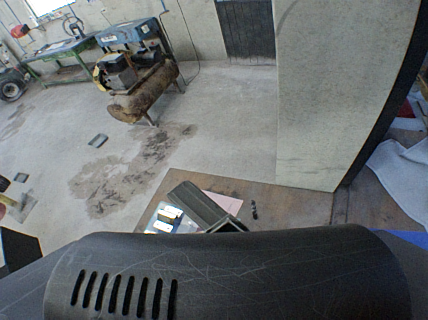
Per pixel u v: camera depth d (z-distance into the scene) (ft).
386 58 0.678
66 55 9.292
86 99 10.116
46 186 6.692
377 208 1.562
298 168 1.590
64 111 9.843
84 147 7.622
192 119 7.468
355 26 0.619
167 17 8.528
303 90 0.968
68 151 7.672
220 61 10.001
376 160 1.828
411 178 1.642
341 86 0.876
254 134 6.522
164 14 8.408
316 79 0.890
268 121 6.775
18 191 6.806
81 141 7.900
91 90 10.685
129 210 5.555
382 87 0.798
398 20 0.530
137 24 7.921
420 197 1.509
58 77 11.855
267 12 6.803
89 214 5.666
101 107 9.239
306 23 0.677
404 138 1.933
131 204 5.669
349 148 1.219
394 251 0.182
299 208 1.721
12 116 11.304
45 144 8.336
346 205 1.646
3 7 8.983
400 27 0.549
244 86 8.241
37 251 4.471
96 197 6.019
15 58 12.829
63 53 9.198
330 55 0.763
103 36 8.352
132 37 8.120
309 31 0.703
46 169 7.266
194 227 1.774
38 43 11.686
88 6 8.573
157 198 2.032
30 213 6.030
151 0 7.837
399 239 0.208
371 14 0.555
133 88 6.387
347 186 1.753
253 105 7.400
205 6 7.650
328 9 0.599
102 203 5.844
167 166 6.313
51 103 10.896
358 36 0.648
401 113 2.753
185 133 7.075
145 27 8.007
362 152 1.344
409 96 2.982
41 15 9.523
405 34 0.562
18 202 6.027
